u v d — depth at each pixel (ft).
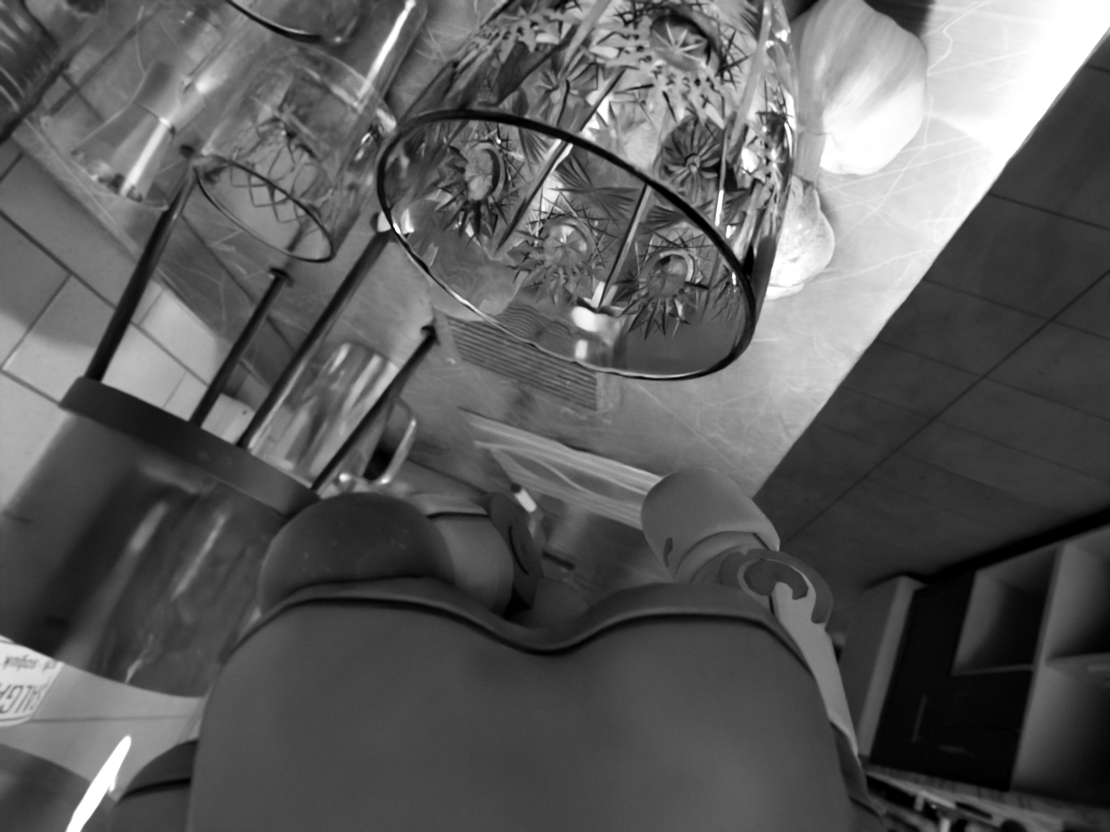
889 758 9.593
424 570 0.304
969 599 9.240
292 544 0.298
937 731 8.583
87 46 1.627
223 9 1.314
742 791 0.247
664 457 2.434
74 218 2.064
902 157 0.991
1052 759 6.902
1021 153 4.303
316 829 0.221
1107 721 6.992
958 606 9.318
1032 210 4.621
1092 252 4.714
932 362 6.448
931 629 9.927
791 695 0.271
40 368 2.139
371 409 2.179
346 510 0.305
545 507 3.889
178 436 1.593
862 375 7.095
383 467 4.612
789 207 1.065
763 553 0.522
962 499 8.529
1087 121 3.971
